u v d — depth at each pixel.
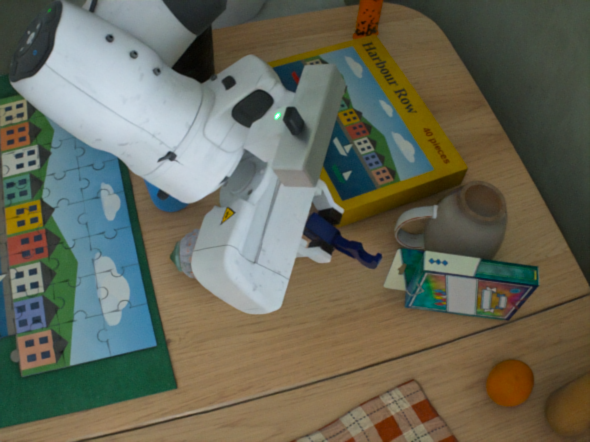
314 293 0.709
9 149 0.791
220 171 0.493
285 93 0.575
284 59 0.829
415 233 0.752
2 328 0.667
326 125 0.443
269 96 0.483
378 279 0.720
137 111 0.451
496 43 1.031
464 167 0.749
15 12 1.251
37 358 0.652
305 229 0.603
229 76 0.507
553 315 0.703
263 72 0.487
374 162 0.748
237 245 0.504
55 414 0.624
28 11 1.261
